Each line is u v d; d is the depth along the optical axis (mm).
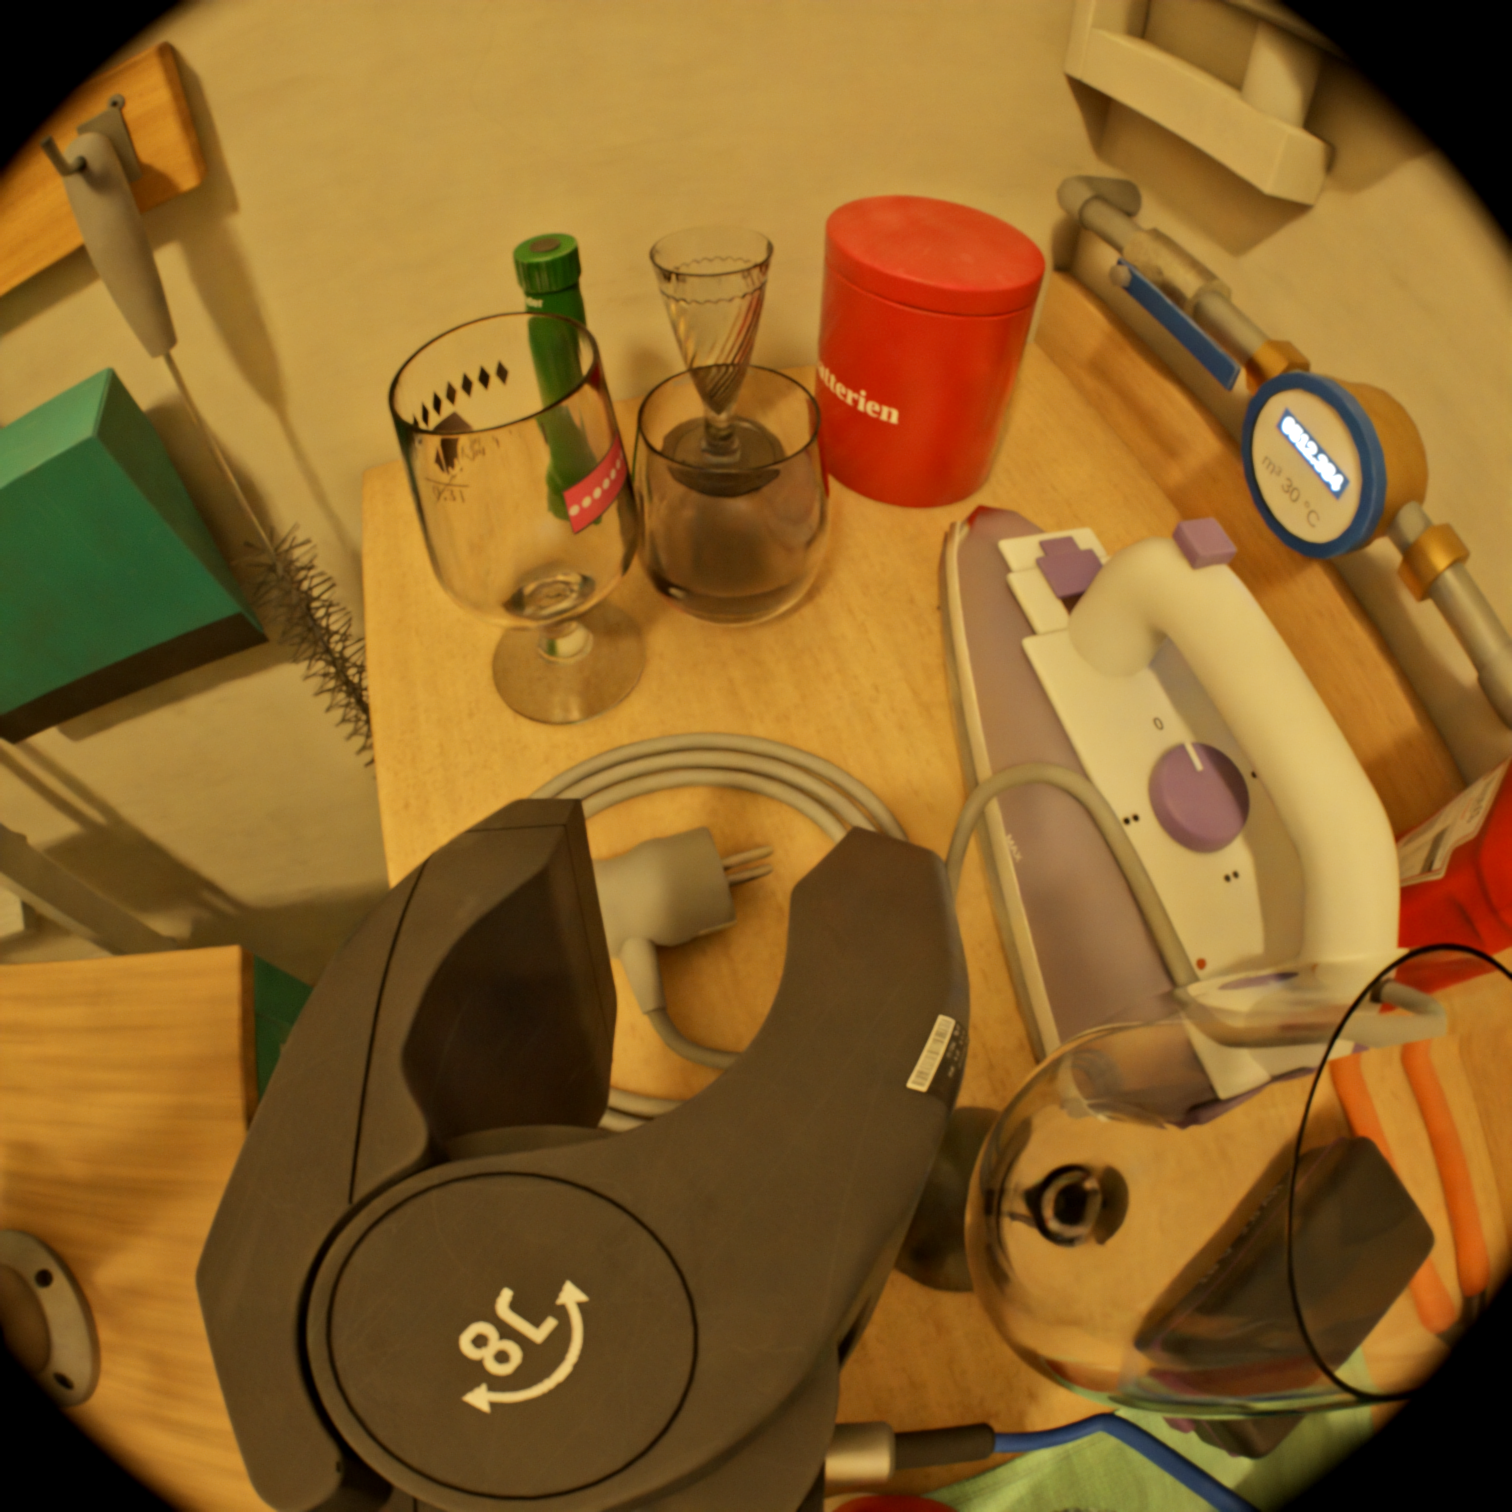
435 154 287
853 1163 79
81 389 272
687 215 359
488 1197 76
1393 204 197
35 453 261
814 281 416
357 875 854
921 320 307
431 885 121
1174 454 398
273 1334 59
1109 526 405
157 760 577
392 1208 73
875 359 335
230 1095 318
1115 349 411
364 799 732
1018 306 303
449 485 226
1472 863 177
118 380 285
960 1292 240
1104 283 415
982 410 353
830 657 364
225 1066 325
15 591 317
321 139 257
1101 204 328
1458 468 227
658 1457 53
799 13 266
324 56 221
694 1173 79
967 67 303
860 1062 90
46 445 262
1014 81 312
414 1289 66
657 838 291
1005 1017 289
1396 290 220
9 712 403
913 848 135
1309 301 273
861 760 340
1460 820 201
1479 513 224
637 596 381
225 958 350
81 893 526
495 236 338
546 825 139
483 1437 53
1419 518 223
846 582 384
